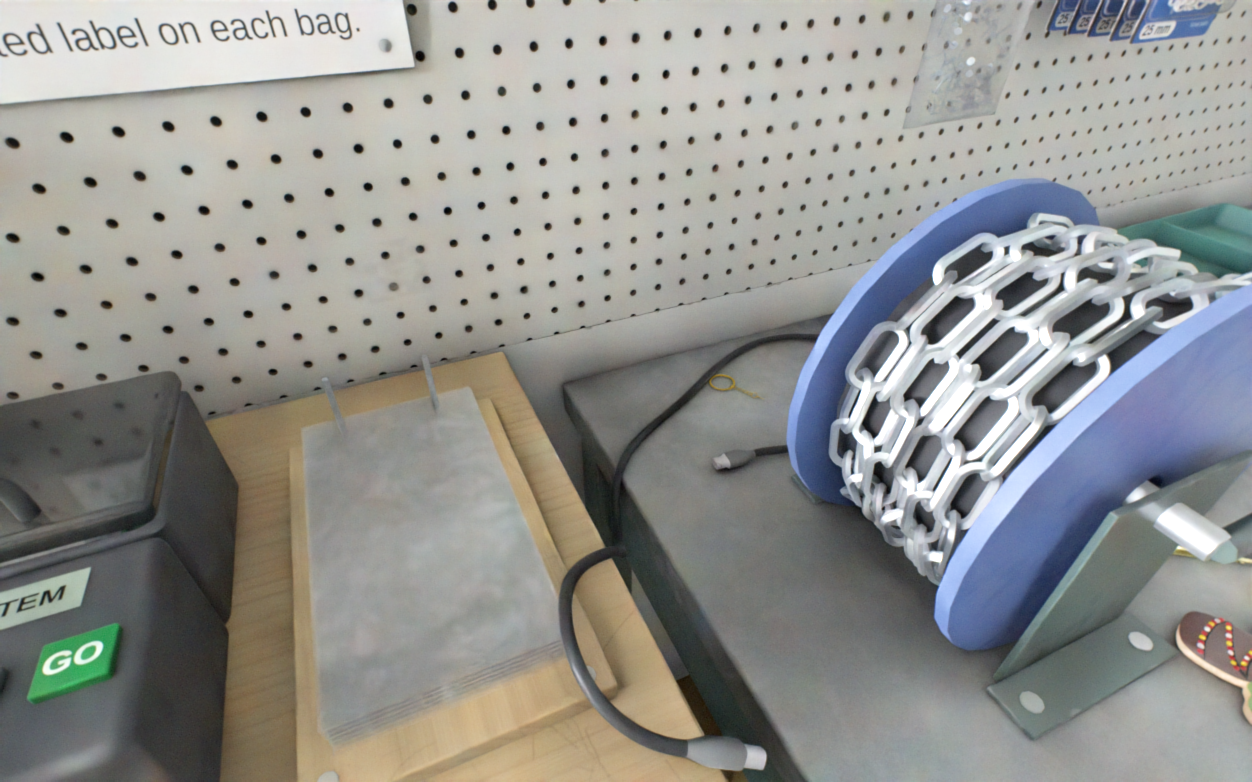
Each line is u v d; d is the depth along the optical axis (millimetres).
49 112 339
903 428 308
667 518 452
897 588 404
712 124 500
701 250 567
